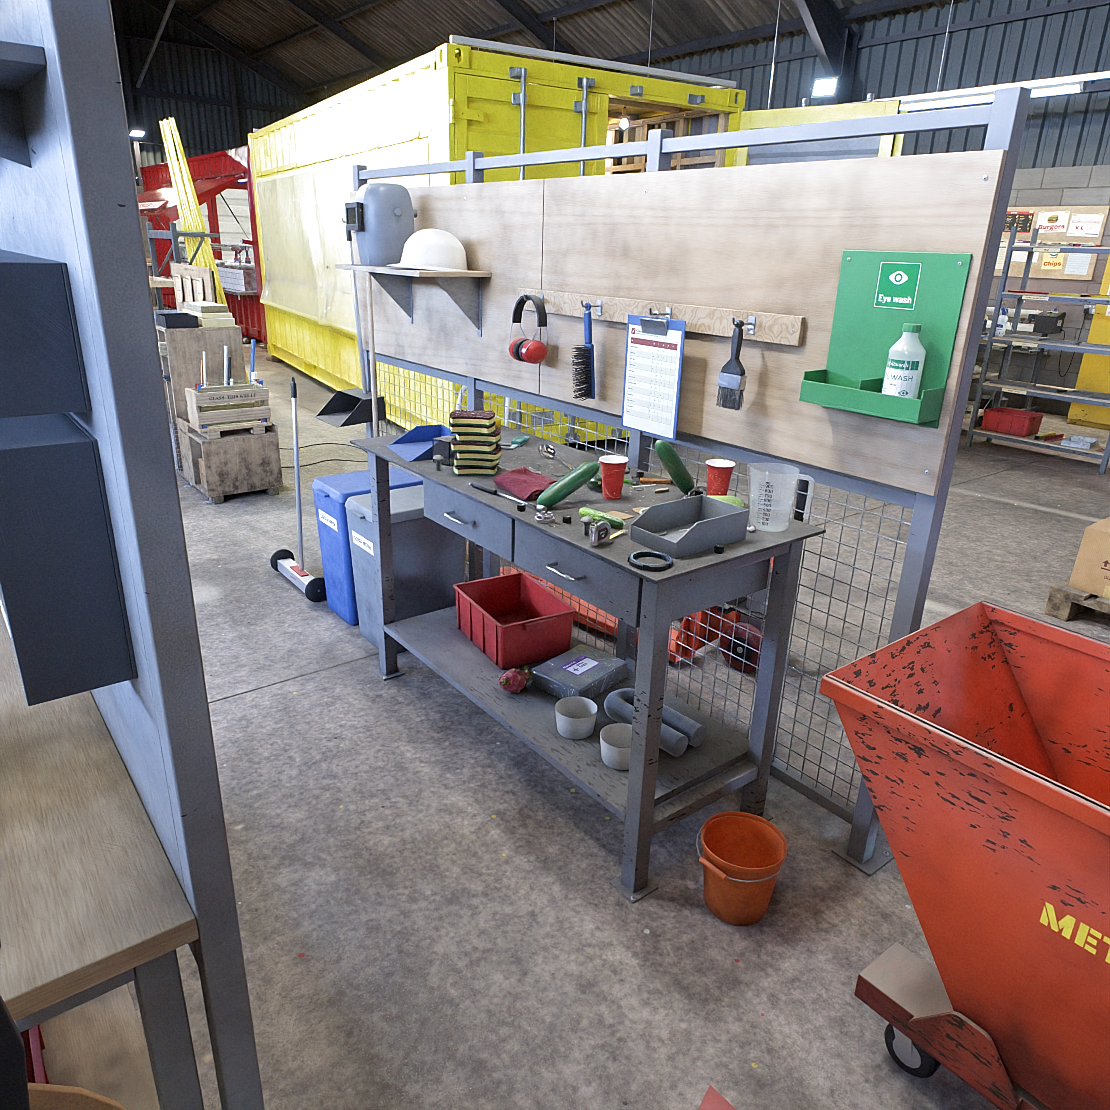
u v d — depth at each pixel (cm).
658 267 233.3
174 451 542.6
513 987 181.4
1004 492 579.3
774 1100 159.1
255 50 1785.9
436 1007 176.0
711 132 647.5
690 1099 158.7
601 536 188.0
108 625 78.6
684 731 231.8
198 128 1796.4
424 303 339.8
